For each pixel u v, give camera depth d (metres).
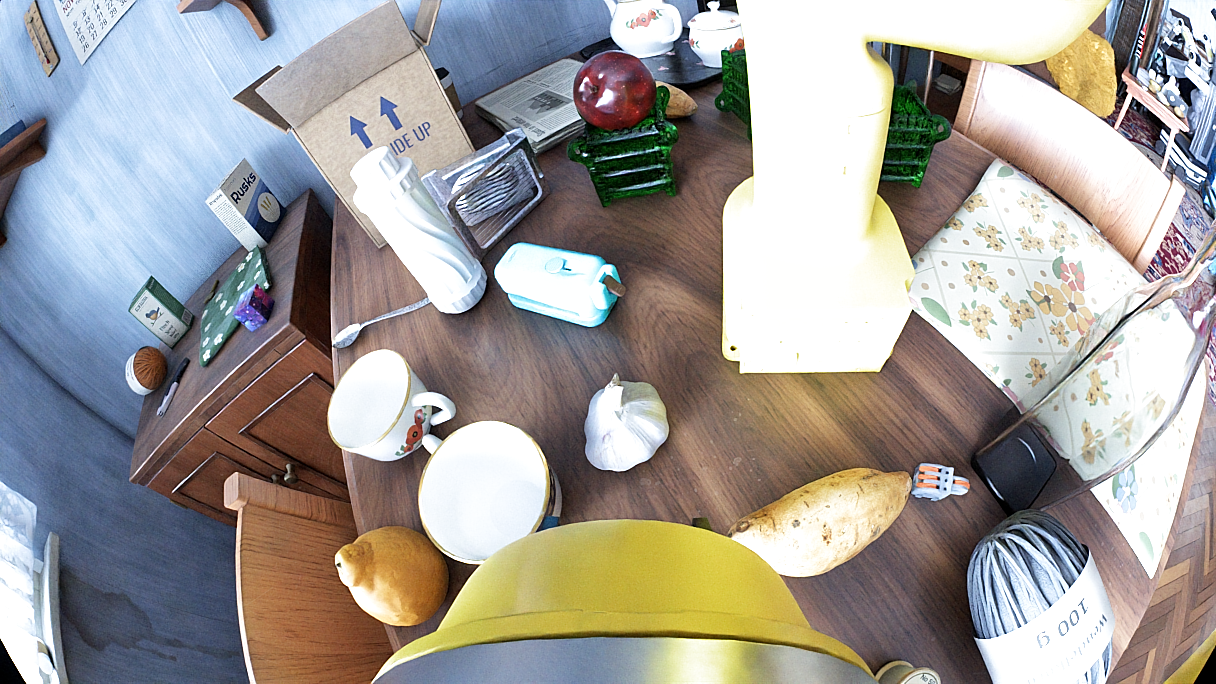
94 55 0.227
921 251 0.305
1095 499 0.142
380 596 0.191
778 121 0.185
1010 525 0.137
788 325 0.239
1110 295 0.204
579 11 0.771
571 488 0.274
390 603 0.193
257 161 0.622
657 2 0.608
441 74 0.640
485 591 0.063
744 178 0.416
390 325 0.419
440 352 0.377
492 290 0.407
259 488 0.240
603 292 0.316
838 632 0.176
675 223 0.399
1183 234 0.665
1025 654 0.084
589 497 0.267
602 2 0.777
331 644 0.211
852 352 0.250
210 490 0.498
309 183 0.720
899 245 0.231
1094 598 0.071
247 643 0.154
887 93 0.156
